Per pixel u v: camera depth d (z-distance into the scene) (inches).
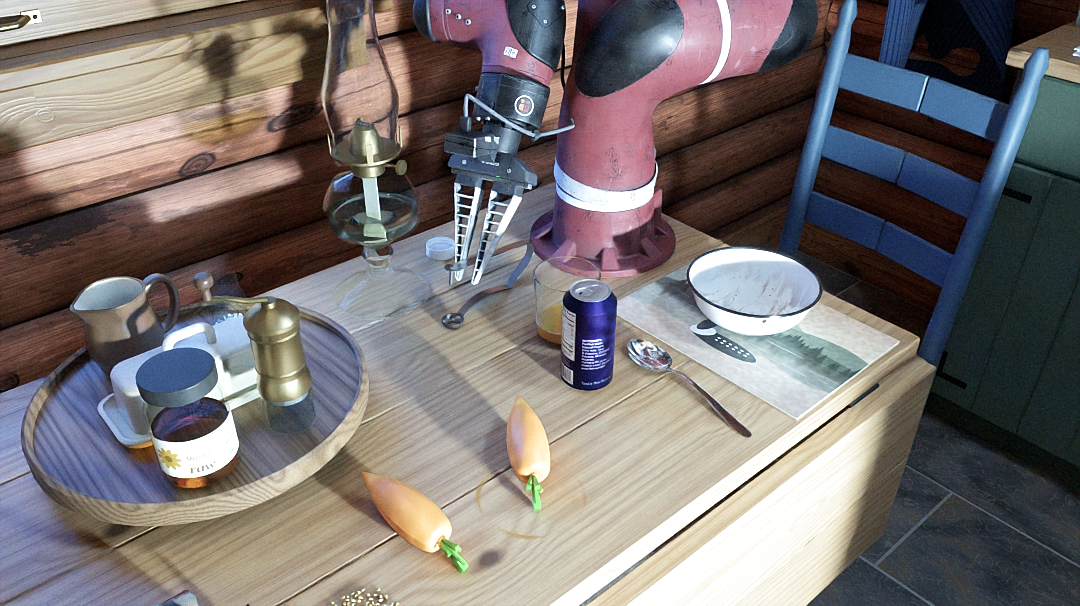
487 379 40.46
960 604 66.22
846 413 40.44
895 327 44.09
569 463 36.01
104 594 30.56
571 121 44.08
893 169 61.61
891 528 72.31
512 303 45.62
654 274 48.05
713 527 34.76
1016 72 83.18
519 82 40.43
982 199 55.66
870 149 62.46
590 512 33.83
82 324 56.00
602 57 40.90
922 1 82.54
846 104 98.28
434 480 35.17
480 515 33.66
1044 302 69.67
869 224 64.17
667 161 89.49
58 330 55.21
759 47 42.18
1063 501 74.91
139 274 57.26
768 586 40.76
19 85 45.73
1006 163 54.16
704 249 50.30
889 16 81.36
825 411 39.25
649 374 40.85
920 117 91.88
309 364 38.71
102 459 33.76
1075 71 61.48
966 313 75.07
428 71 64.66
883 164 62.06
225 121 56.14
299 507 33.94
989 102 54.84
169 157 54.75
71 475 33.05
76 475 33.05
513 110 40.54
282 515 33.59
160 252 57.17
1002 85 80.75
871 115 96.69
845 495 42.49
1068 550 70.55
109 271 55.52
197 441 31.17
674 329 43.47
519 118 40.64
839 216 65.81
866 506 45.52
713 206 97.23
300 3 55.45
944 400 82.67
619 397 39.47
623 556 32.25
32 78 45.98
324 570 31.48
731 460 36.22
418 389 39.84
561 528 33.16
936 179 59.02
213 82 53.66
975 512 73.82
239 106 56.44
